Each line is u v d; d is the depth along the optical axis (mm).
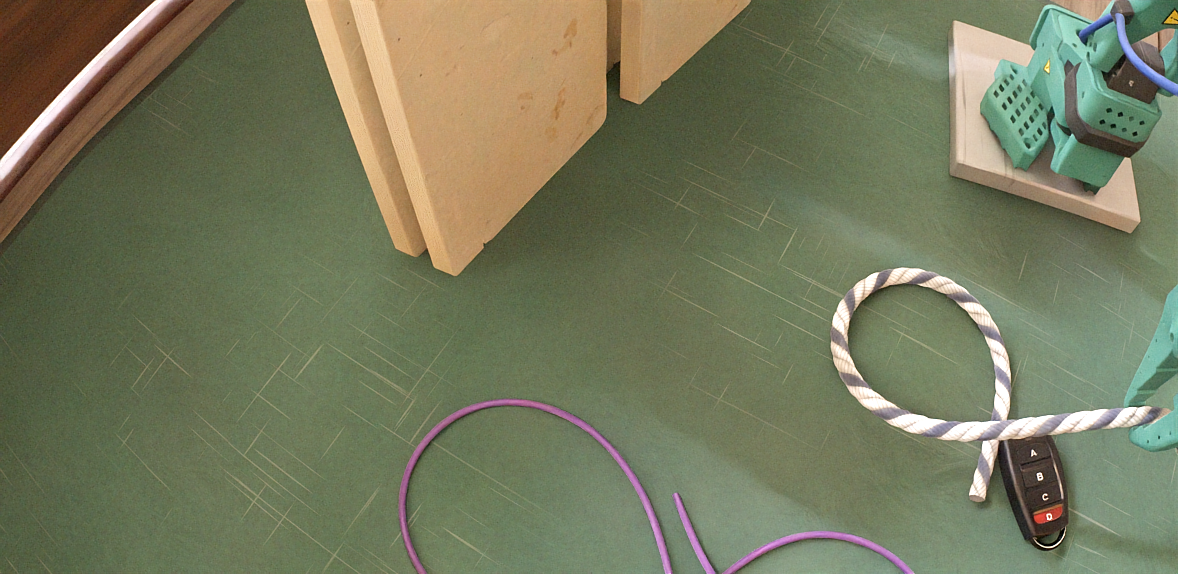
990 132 467
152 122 491
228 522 354
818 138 481
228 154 474
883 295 425
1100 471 369
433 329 412
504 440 382
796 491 369
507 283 426
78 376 391
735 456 379
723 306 420
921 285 425
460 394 394
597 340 410
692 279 429
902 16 547
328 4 275
